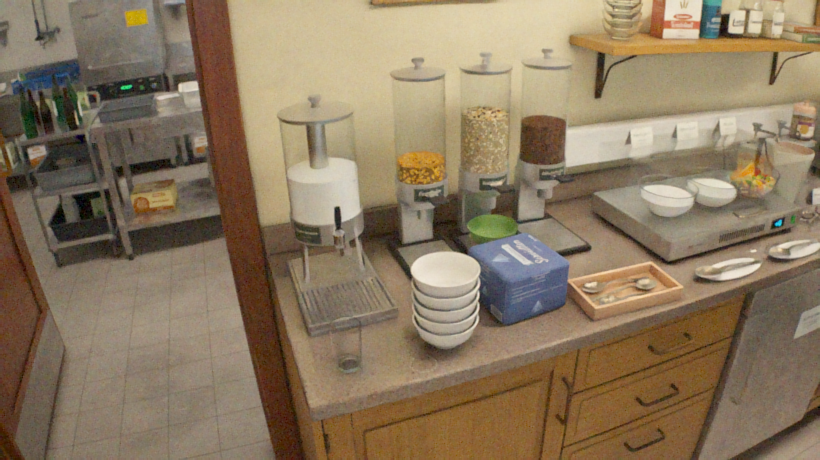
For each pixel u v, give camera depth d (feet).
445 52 4.920
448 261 3.881
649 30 5.523
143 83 14.618
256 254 5.059
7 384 5.957
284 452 6.188
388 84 4.875
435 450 4.056
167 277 10.598
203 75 4.255
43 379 7.188
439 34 4.830
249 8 4.221
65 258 11.385
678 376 4.747
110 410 7.394
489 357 3.769
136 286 10.326
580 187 5.977
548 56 4.619
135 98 10.799
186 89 11.086
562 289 4.150
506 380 3.979
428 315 3.650
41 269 10.982
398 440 3.878
